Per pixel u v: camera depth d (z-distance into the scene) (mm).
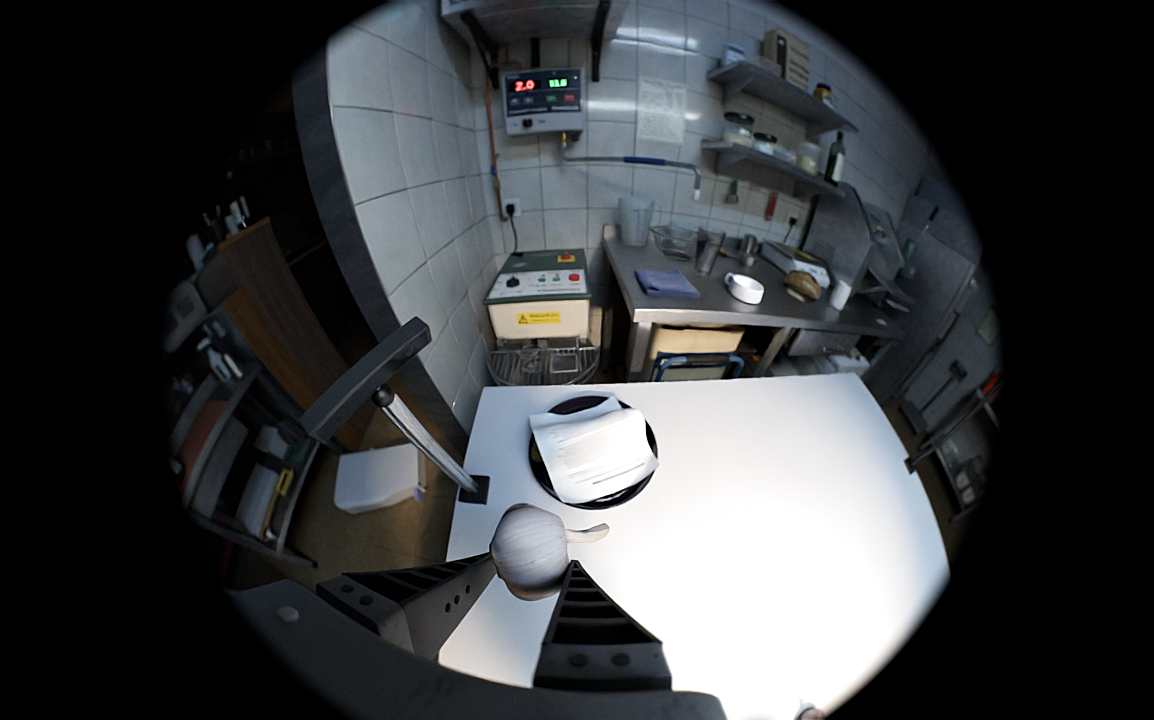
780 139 626
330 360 1014
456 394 743
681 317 609
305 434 889
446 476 1134
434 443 306
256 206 1201
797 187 769
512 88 501
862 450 435
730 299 650
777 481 428
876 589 172
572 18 265
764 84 372
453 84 408
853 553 260
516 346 1088
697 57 420
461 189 676
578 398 585
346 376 175
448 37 249
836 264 770
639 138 738
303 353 811
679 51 413
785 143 634
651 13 280
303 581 522
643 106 629
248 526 377
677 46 395
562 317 826
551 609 294
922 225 490
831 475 409
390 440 1258
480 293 960
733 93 479
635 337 695
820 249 847
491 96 568
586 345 1053
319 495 916
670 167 828
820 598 223
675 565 341
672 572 332
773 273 869
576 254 1040
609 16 250
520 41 377
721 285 717
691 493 436
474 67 452
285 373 689
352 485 908
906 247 587
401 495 985
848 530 302
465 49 358
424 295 553
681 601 292
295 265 1319
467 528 388
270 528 453
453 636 238
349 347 1955
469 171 707
